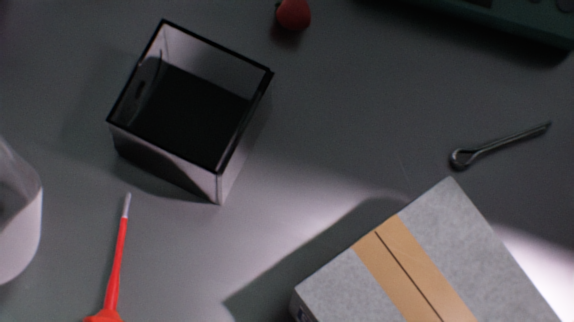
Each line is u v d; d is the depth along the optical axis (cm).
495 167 83.1
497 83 84.8
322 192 82.0
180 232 80.8
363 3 86.0
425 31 85.6
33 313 78.9
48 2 85.0
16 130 82.3
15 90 83.1
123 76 83.7
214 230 81.0
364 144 83.1
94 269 79.9
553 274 81.2
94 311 79.1
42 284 79.4
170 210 81.2
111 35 84.5
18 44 84.0
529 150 83.5
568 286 81.0
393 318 71.8
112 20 84.8
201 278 80.0
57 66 83.7
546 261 81.4
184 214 81.2
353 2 86.0
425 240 73.2
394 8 86.0
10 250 80.0
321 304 71.8
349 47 85.0
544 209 82.4
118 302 79.3
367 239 73.0
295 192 82.0
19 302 79.0
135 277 79.9
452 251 73.1
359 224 81.5
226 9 85.4
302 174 82.3
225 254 80.6
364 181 82.4
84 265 79.9
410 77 84.6
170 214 81.1
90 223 80.7
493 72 85.0
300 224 81.4
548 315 72.2
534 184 82.9
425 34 85.6
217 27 85.0
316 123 83.4
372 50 85.1
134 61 84.0
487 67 85.1
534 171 83.1
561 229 82.1
